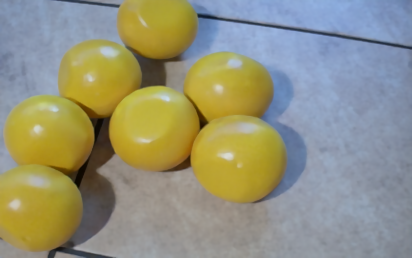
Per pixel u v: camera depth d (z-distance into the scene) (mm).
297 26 653
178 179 556
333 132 577
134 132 507
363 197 539
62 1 690
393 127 578
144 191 551
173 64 629
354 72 616
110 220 536
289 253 513
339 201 538
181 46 593
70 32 659
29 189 466
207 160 494
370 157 561
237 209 538
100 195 550
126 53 557
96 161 569
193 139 522
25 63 638
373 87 605
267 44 640
